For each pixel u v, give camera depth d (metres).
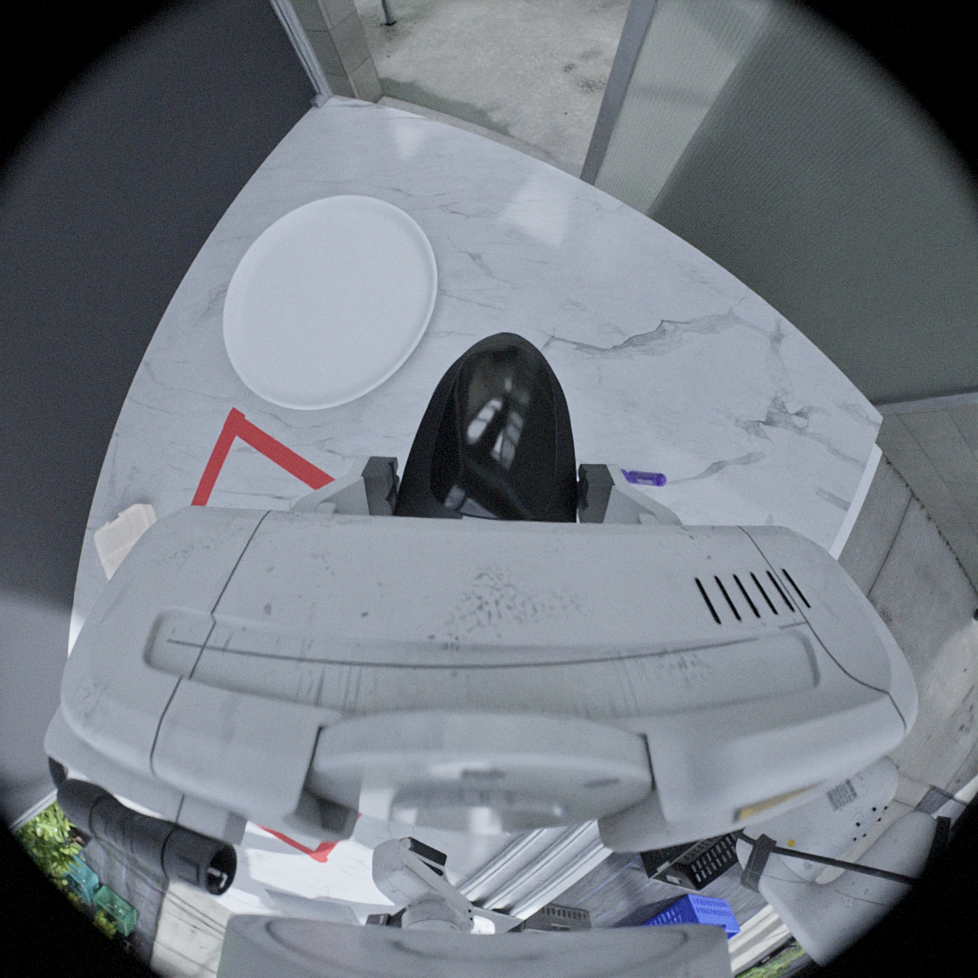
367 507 0.138
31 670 0.445
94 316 0.376
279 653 0.068
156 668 0.060
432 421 0.149
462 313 0.493
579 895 1.365
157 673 0.057
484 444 0.139
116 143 0.247
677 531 0.098
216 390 0.507
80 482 0.482
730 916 1.220
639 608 0.077
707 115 0.583
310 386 0.493
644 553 0.091
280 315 0.488
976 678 1.242
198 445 0.513
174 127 0.301
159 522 0.093
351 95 1.043
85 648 0.056
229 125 0.373
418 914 0.328
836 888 0.152
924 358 0.695
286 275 0.484
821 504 0.494
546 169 0.474
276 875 0.573
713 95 1.107
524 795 0.050
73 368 0.382
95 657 0.055
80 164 0.223
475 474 0.135
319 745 0.051
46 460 0.394
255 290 0.486
